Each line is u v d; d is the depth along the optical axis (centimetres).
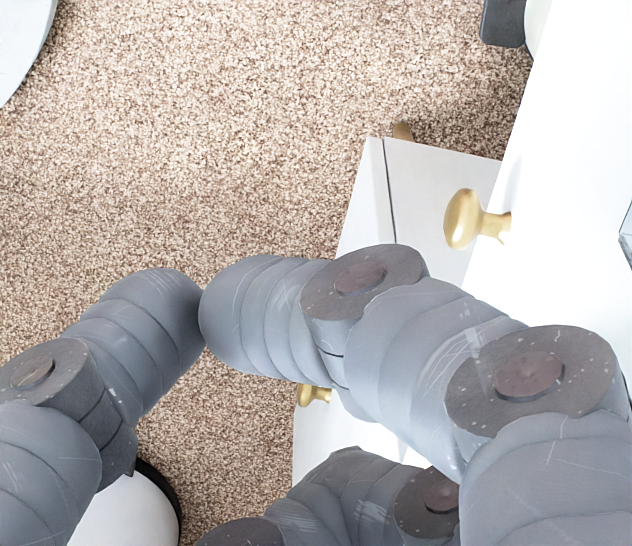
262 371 15.2
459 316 12.6
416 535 15.4
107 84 126.3
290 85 126.5
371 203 105.7
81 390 14.7
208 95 127.1
